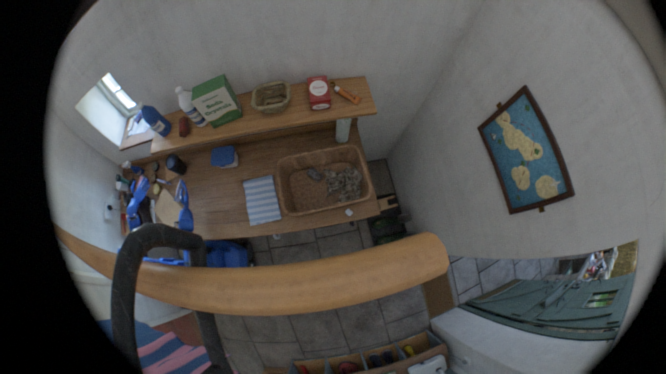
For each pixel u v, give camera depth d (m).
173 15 0.339
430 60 0.941
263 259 1.622
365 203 1.153
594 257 1.236
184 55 0.500
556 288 0.986
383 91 1.114
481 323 1.109
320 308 0.059
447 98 1.061
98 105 0.403
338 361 1.181
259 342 1.173
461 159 1.031
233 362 0.910
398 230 1.955
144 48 0.355
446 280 1.769
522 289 1.387
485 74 0.750
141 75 0.435
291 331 1.323
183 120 0.653
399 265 0.068
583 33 0.260
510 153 0.682
